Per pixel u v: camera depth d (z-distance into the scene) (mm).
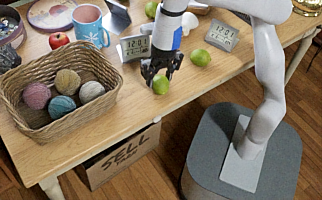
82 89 919
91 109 880
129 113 963
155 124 1524
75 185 1597
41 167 850
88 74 1035
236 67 1095
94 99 911
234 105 1562
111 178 1619
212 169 1361
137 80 1039
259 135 1218
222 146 1427
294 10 1286
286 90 2022
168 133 1796
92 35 1046
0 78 881
